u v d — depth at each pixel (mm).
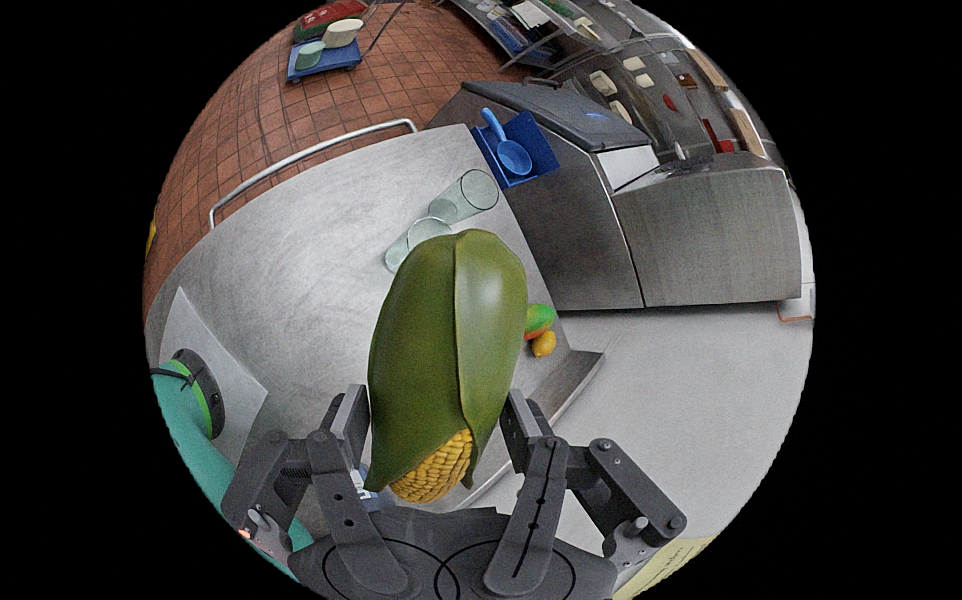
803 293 205
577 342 748
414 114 1392
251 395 287
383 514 52
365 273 419
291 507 53
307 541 145
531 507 54
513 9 1084
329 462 64
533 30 1719
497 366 97
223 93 467
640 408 422
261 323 318
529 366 600
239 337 292
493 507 60
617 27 1074
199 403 166
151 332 126
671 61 997
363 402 110
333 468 63
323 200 378
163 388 74
